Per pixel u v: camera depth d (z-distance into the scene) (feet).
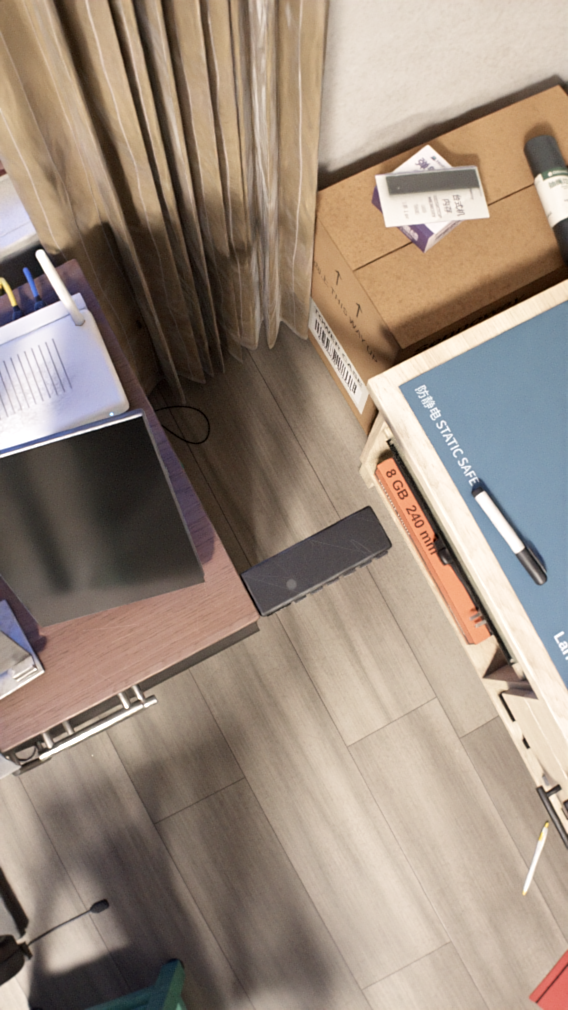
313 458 5.106
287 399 5.175
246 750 4.792
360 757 4.782
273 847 4.688
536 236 3.749
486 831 4.696
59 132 2.554
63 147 2.629
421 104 3.830
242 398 5.177
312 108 2.830
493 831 4.695
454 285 3.702
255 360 5.222
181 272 3.708
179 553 2.431
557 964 4.531
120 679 2.621
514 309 3.333
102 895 4.635
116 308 3.821
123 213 3.205
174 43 2.412
